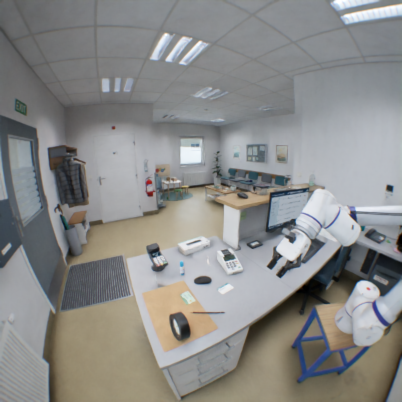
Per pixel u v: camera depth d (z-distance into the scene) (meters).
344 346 0.543
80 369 0.791
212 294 0.860
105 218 3.673
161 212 4.364
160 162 6.367
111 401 0.617
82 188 2.403
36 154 1.486
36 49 0.742
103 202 3.565
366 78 1.034
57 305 1.362
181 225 3.569
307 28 0.836
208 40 1.283
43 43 0.719
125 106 3.232
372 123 1.175
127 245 2.759
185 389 0.685
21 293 0.822
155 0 0.677
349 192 1.613
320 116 1.735
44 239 1.521
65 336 1.041
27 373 0.392
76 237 2.327
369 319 0.435
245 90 2.744
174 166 6.687
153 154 3.862
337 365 0.735
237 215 1.216
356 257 1.562
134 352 1.056
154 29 1.044
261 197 1.388
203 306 0.780
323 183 1.918
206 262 1.148
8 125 0.830
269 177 5.137
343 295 1.428
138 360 0.991
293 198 1.313
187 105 3.849
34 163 1.445
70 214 2.837
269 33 1.059
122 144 3.444
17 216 1.012
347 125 1.455
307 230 0.516
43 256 1.402
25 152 1.443
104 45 1.131
